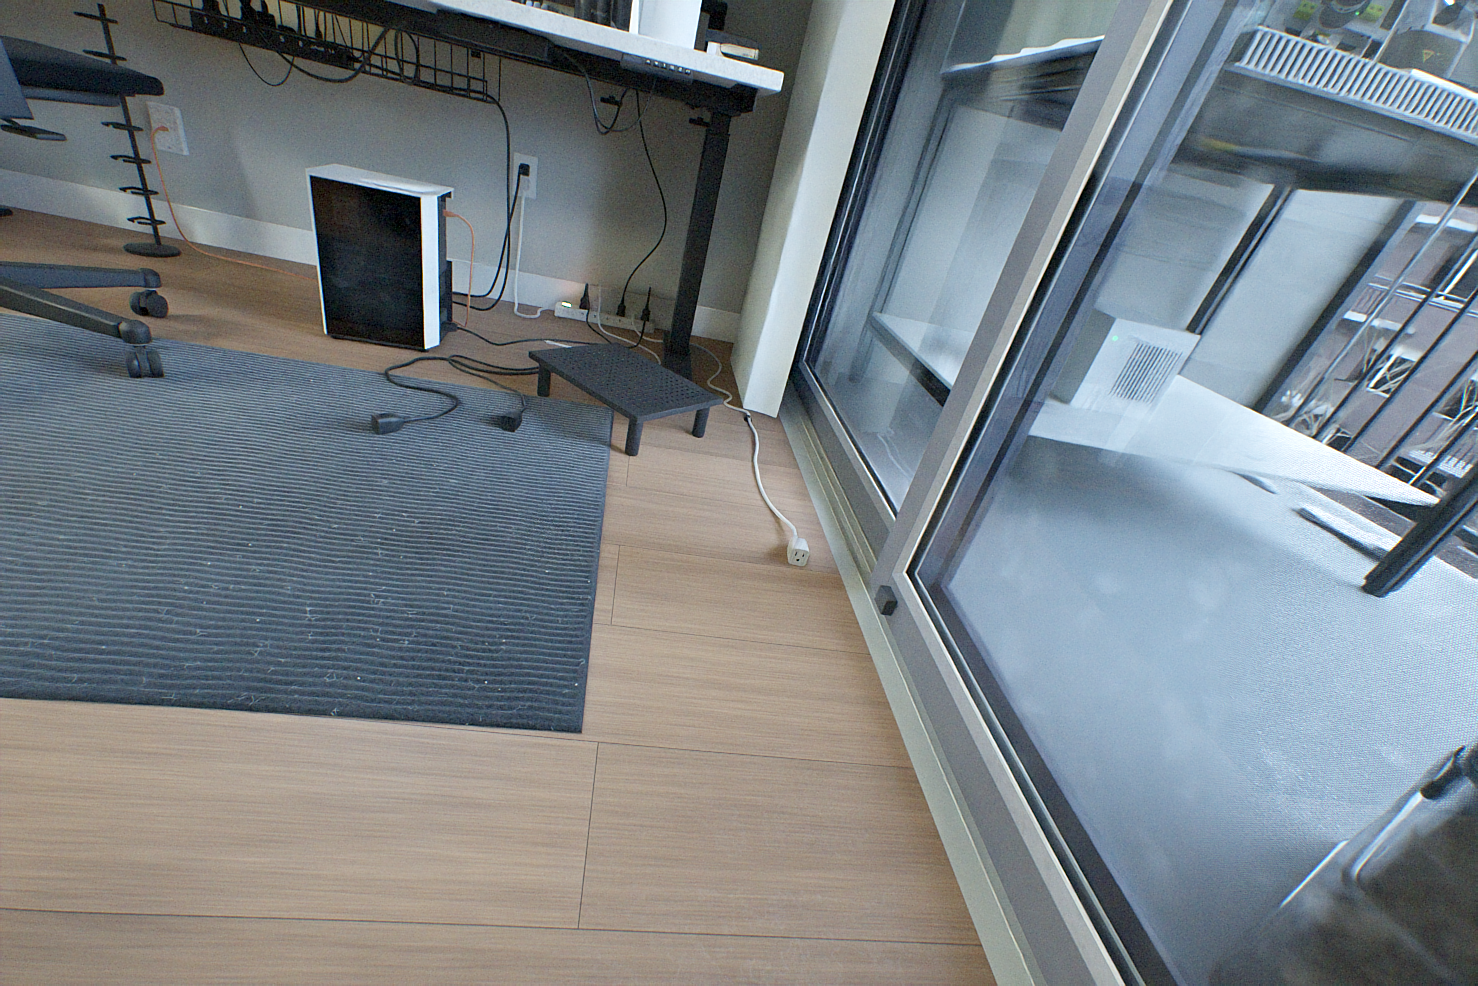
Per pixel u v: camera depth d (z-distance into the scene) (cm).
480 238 193.0
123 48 164.4
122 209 183.5
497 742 66.0
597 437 130.7
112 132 173.9
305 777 58.7
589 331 192.8
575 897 54.6
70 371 110.8
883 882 61.5
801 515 121.3
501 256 187.7
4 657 62.3
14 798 52.5
